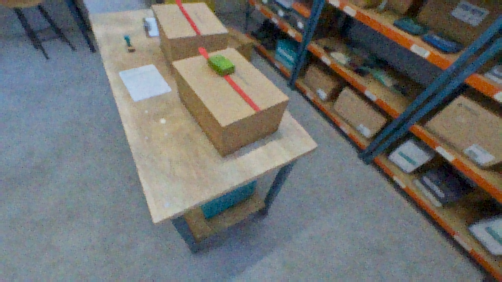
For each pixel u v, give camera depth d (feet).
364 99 5.390
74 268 3.570
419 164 4.796
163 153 2.131
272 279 3.825
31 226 3.870
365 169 5.624
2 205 4.024
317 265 4.057
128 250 3.826
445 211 4.646
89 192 4.372
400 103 4.744
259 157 2.246
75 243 3.792
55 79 6.261
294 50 6.907
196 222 3.704
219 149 2.135
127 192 4.468
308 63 7.672
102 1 6.696
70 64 6.756
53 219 3.984
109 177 4.621
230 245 4.085
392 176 5.175
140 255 3.802
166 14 2.765
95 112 5.683
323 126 6.437
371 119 5.330
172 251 3.902
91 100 5.929
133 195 4.445
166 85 2.767
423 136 4.260
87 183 4.481
